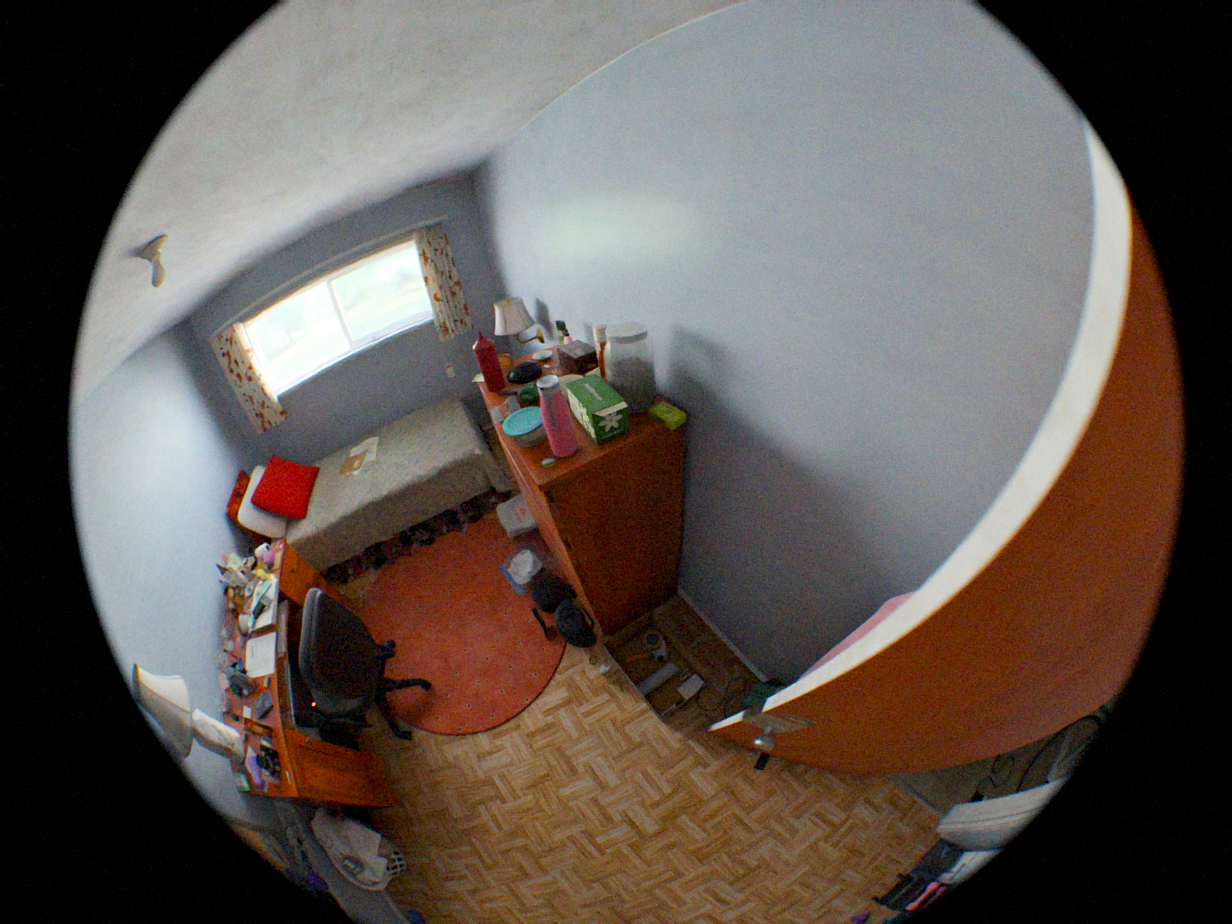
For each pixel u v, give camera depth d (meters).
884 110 0.234
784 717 0.475
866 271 0.421
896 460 0.505
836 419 0.599
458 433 2.311
